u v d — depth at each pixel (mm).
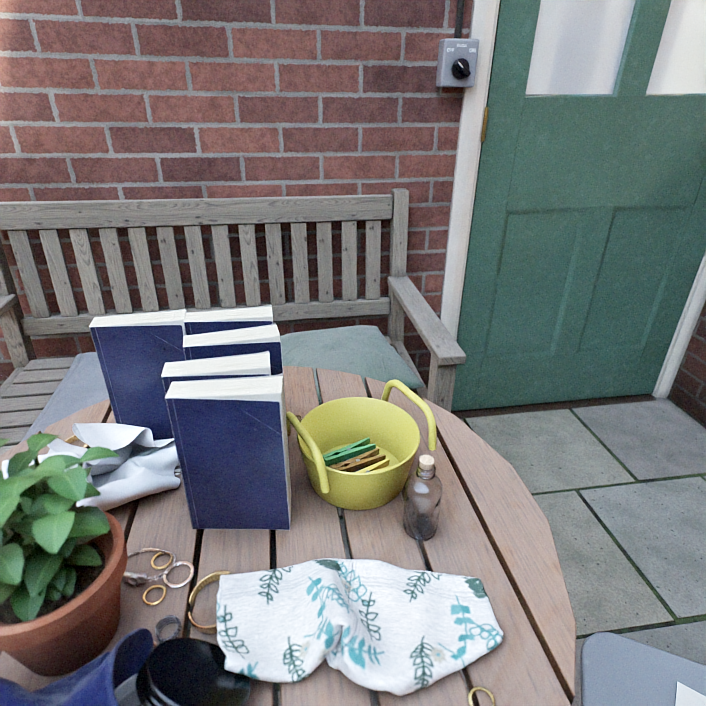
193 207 1373
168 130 1327
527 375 1933
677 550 1413
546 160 1535
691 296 1876
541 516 579
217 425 486
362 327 1485
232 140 1363
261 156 1394
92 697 339
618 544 1431
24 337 1444
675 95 1507
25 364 1461
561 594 492
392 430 658
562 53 1411
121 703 387
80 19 1188
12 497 346
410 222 1558
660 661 699
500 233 1626
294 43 1279
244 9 1229
